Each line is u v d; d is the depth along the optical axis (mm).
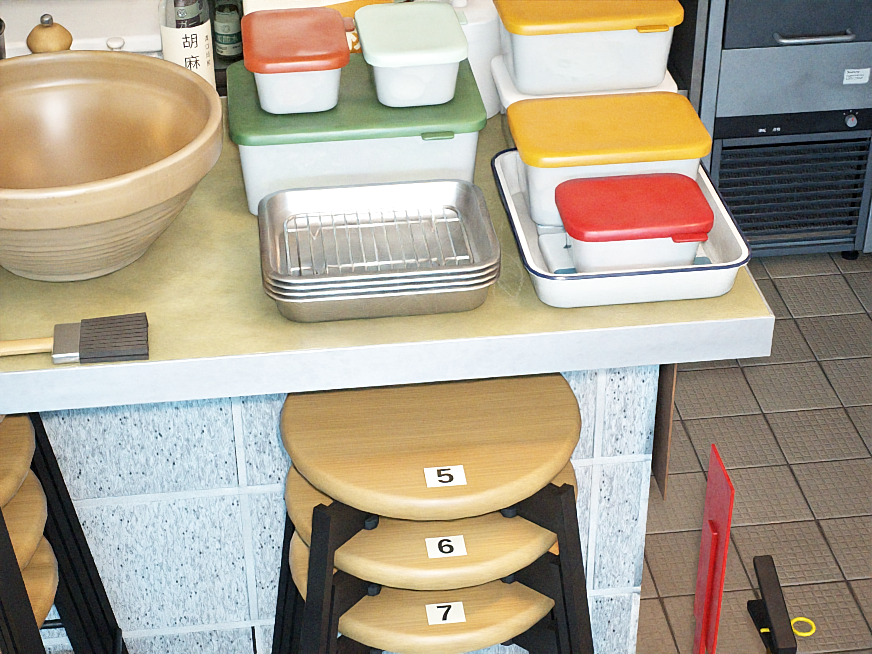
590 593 1976
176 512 1831
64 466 1779
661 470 1857
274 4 1607
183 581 1887
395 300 1368
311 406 1518
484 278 1361
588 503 1898
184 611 1912
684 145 1436
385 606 1524
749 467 2830
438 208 1471
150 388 1341
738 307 1392
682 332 1376
